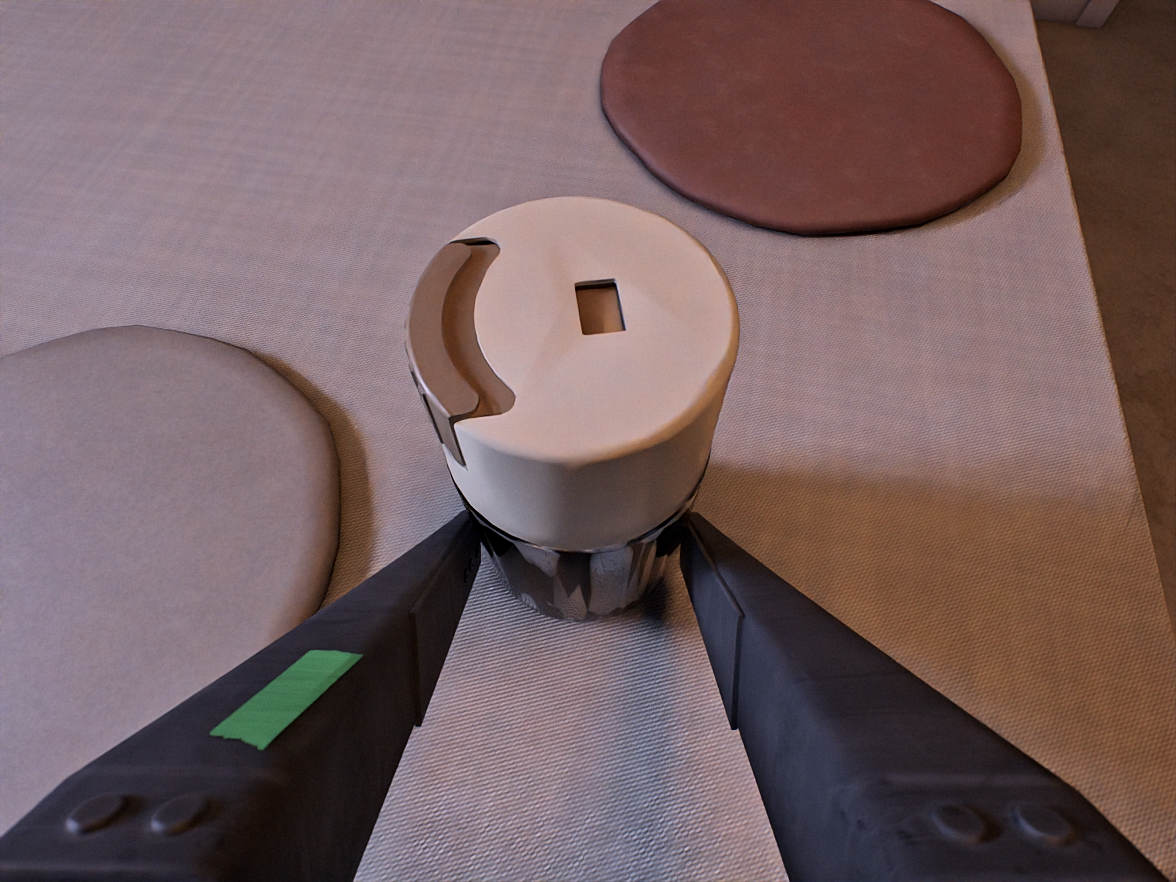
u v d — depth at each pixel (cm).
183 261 25.9
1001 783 6.4
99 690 17.5
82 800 6.1
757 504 20.6
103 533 19.6
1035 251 25.5
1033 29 32.6
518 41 32.7
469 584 15.8
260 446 21.0
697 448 11.1
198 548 19.4
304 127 29.8
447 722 17.7
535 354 10.2
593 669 18.3
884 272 25.1
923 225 26.3
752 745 10.1
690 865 16.1
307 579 18.9
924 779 6.5
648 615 19.0
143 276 25.6
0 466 20.7
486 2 34.5
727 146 27.7
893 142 27.6
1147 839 16.2
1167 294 126.4
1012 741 17.3
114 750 6.9
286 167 28.5
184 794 6.2
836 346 23.5
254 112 30.3
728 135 28.0
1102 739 17.3
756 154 27.4
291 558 19.2
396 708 10.1
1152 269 129.5
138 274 25.6
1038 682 18.0
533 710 17.8
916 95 29.1
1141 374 117.7
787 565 19.7
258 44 32.9
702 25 31.9
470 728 17.6
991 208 26.7
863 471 21.1
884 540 20.0
